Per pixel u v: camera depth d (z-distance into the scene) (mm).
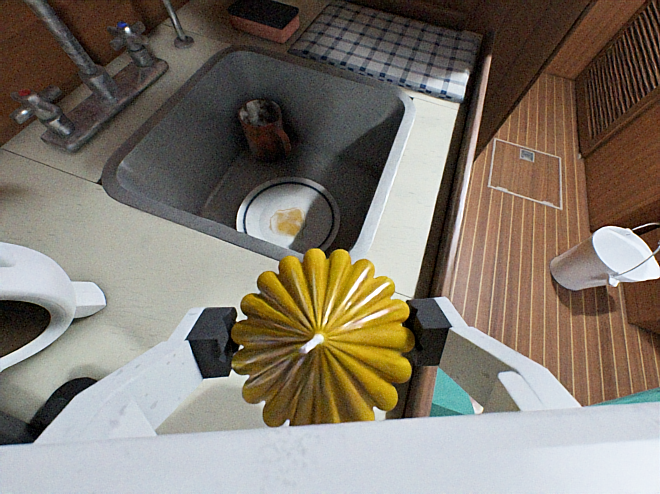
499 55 556
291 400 73
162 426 219
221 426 221
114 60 414
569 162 1651
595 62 1850
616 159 1427
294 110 518
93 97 354
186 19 475
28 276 183
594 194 1490
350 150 555
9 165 318
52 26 282
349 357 71
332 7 513
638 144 1328
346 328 71
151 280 270
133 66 386
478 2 497
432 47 478
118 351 240
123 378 61
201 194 491
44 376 228
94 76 330
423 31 499
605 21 1715
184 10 487
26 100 283
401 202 332
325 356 68
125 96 363
